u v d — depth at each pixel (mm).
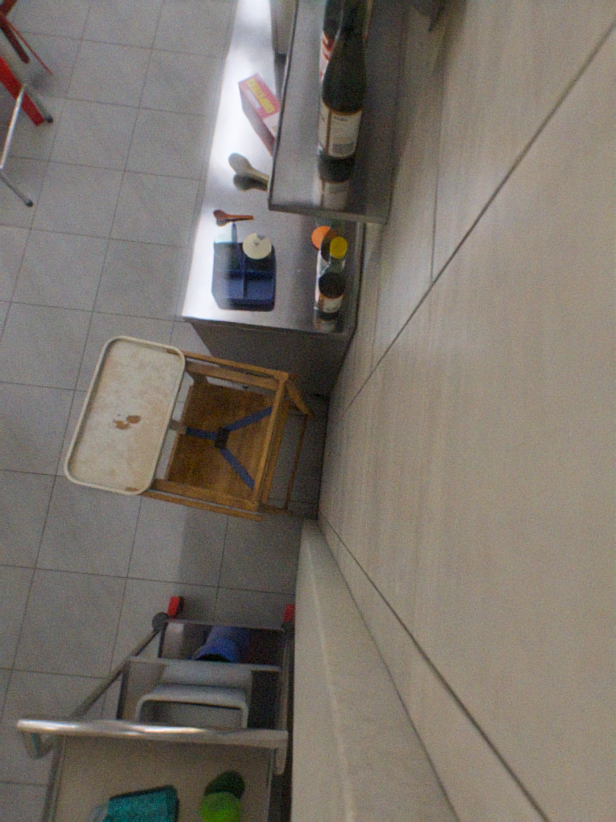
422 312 378
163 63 2138
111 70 2116
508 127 233
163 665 1130
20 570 1647
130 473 1023
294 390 1084
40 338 1831
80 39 2146
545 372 169
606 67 152
